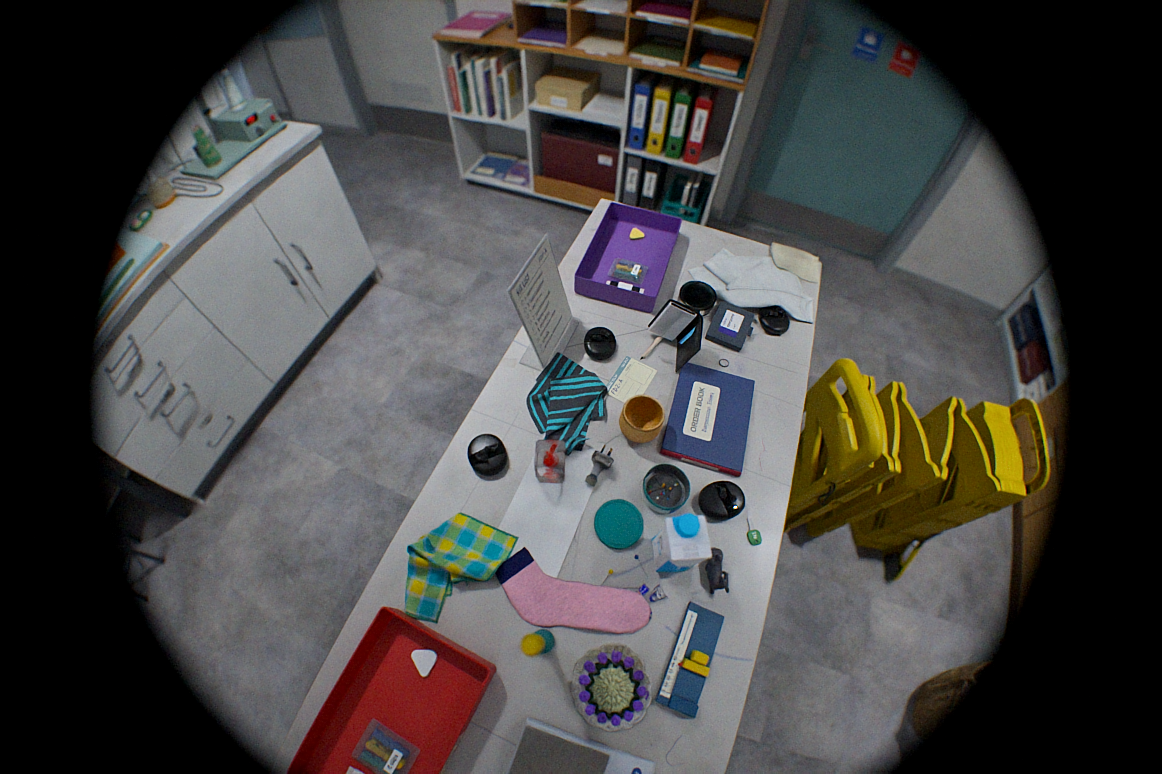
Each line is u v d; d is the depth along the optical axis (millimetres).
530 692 595
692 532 573
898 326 2145
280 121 1457
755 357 907
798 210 2353
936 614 1433
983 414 1095
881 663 1356
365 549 1536
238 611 1395
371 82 2647
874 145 1897
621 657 622
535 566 676
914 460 1067
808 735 1250
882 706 1281
